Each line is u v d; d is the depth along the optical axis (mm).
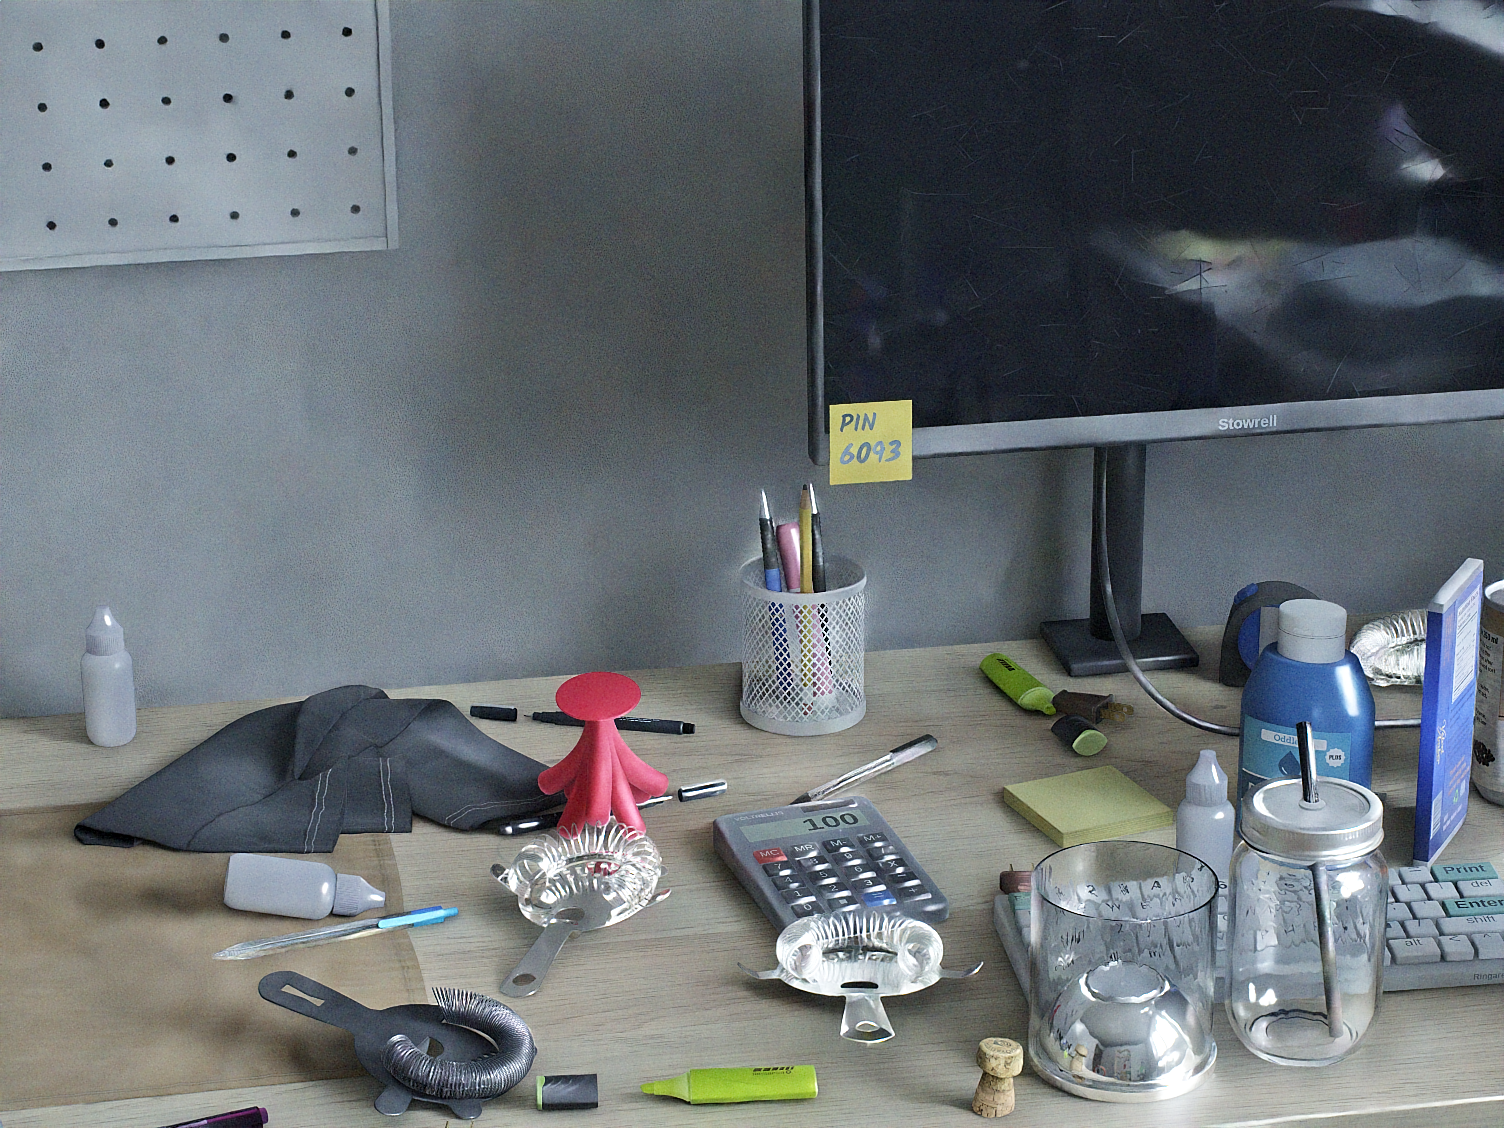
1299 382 2240
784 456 2476
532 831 2235
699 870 2183
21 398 2367
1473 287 2242
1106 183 2180
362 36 2299
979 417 2209
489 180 2373
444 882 2170
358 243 2342
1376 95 2194
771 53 2377
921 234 2169
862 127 2143
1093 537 2476
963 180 2164
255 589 2441
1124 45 2157
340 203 2333
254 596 2442
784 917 2094
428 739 2337
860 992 2004
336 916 2127
